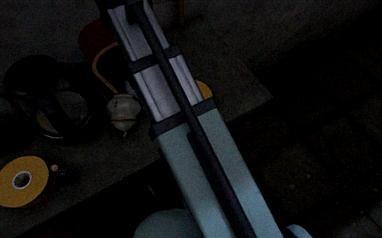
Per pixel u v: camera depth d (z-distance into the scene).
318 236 1.446
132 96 0.784
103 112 0.840
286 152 1.685
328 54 2.084
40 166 0.709
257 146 1.705
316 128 1.767
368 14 1.985
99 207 0.860
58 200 0.707
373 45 2.124
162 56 0.315
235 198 0.302
